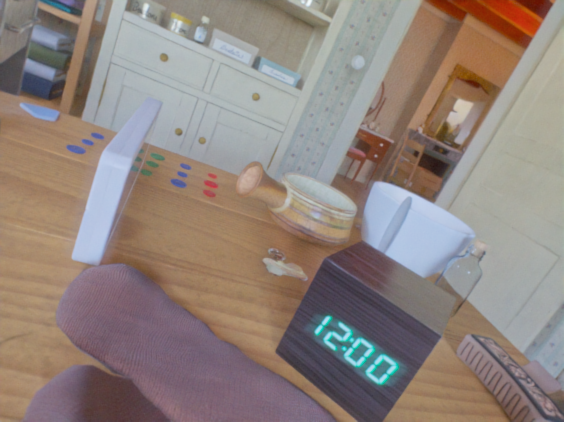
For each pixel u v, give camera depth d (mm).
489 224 2234
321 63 1670
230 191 572
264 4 1843
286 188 515
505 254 2091
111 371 204
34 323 221
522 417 320
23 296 236
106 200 266
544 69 2198
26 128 467
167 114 1644
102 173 258
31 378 192
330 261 259
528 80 2332
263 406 214
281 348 283
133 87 1572
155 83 1581
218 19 1833
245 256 405
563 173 1932
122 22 1473
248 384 225
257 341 290
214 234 421
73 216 338
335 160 2253
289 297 368
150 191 453
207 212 467
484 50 5155
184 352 232
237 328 294
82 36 1453
